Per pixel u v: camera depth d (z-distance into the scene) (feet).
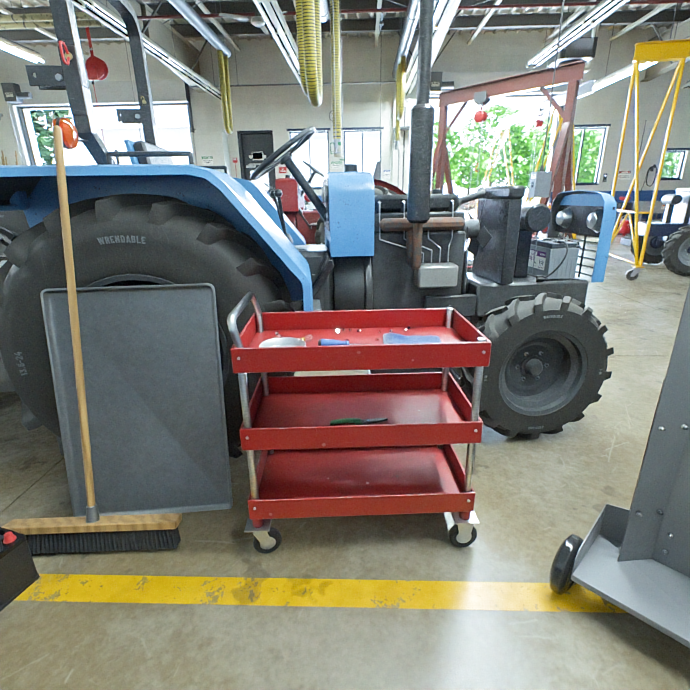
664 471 3.925
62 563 4.862
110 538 4.958
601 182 41.007
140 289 5.158
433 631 4.044
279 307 5.454
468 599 4.355
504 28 36.482
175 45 33.854
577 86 17.090
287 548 5.022
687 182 40.750
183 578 4.645
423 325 5.388
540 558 4.832
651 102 38.614
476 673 3.685
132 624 4.154
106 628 4.119
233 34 34.218
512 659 3.791
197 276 5.221
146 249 5.044
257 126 40.379
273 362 4.088
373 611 4.247
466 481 4.689
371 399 5.416
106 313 5.179
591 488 5.958
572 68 17.063
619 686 3.572
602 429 7.430
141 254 5.066
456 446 6.996
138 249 5.036
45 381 5.461
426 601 4.340
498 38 37.367
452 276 7.356
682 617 3.702
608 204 7.271
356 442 4.421
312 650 3.891
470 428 4.413
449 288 7.783
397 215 7.298
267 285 5.539
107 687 3.622
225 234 5.251
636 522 4.108
